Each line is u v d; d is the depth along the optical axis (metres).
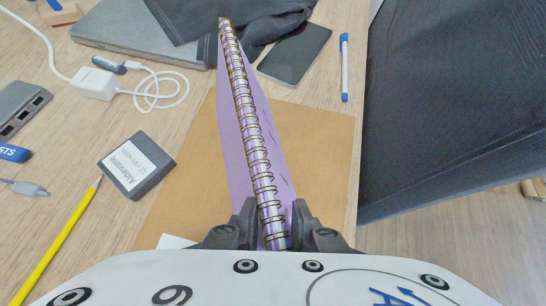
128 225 0.244
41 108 0.307
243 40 0.347
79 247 0.234
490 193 1.058
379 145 0.282
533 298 0.881
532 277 0.911
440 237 0.964
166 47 0.337
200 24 0.356
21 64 0.340
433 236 0.965
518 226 0.995
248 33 0.347
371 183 0.293
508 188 1.071
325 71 0.352
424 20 0.240
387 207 0.269
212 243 0.081
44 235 0.238
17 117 0.292
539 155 0.135
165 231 0.238
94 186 0.255
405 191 0.232
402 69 0.254
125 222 0.245
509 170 0.152
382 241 0.951
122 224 0.244
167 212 0.247
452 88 0.180
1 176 0.265
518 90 0.137
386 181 0.260
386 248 0.939
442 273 0.056
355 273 0.052
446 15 0.205
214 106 0.311
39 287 0.219
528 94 0.133
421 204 0.232
